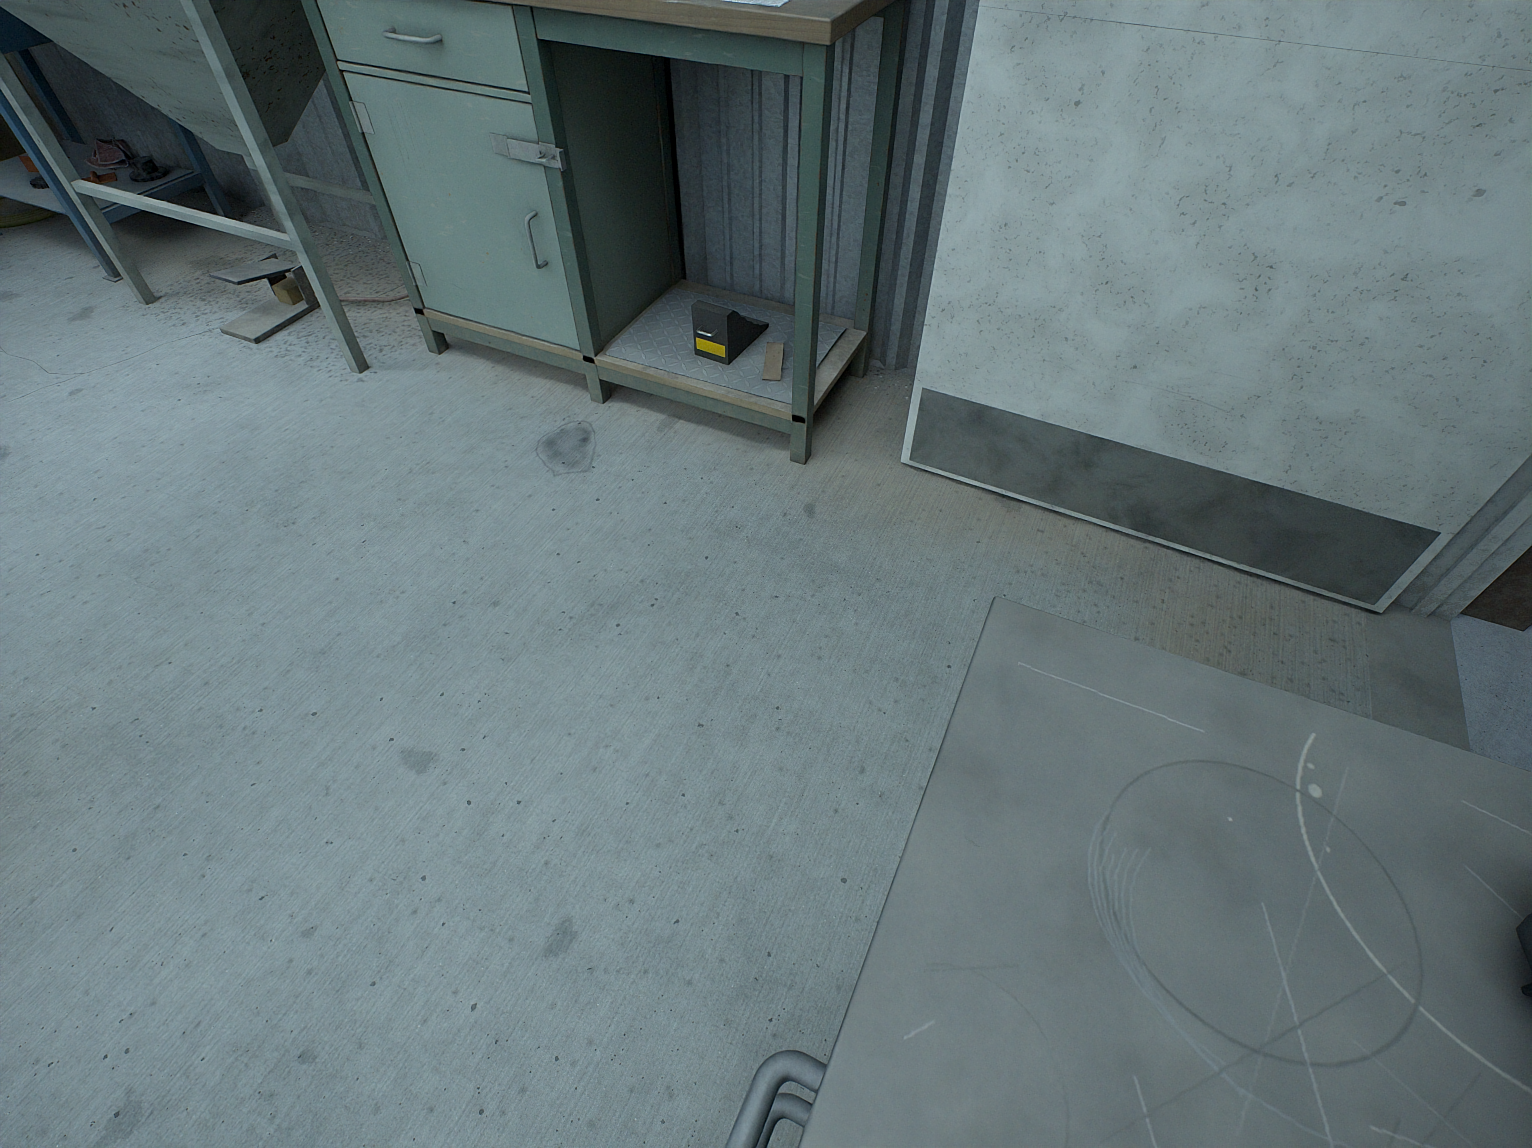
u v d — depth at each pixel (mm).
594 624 1511
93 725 1360
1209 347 1329
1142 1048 251
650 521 1704
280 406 1989
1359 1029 255
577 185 1637
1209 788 312
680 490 1773
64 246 2590
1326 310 1213
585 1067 1015
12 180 2496
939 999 260
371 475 1808
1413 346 1191
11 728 1356
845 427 1930
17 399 2009
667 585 1579
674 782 1287
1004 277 1412
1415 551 1398
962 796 309
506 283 1853
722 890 1168
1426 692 1400
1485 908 280
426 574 1599
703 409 1980
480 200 1714
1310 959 269
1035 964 268
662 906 1153
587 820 1243
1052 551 1643
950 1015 257
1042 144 1241
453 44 1479
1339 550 1462
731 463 1837
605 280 1837
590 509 1730
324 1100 991
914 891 284
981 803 307
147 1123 975
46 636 1491
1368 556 1444
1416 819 303
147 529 1688
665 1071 1012
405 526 1694
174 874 1185
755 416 1795
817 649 1470
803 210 1400
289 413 1969
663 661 1452
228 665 1446
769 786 1282
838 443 1887
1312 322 1232
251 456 1854
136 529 1688
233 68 1570
